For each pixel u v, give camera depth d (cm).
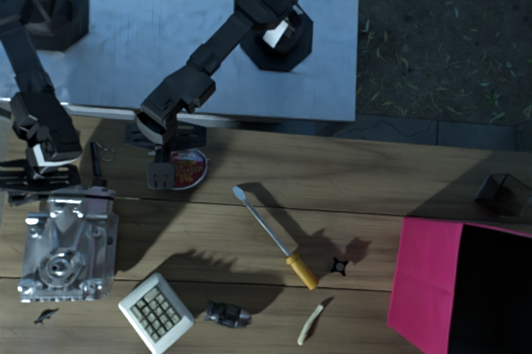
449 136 202.5
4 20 78.3
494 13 209.2
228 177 109.6
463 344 106.6
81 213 92.0
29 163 77.2
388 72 201.3
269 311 108.5
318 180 112.2
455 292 113.2
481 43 207.4
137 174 107.1
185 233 107.4
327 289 110.6
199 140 85.9
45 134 74.2
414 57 203.2
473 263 114.3
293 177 111.5
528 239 99.7
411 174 115.3
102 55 120.7
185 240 107.3
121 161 106.8
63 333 102.8
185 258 107.0
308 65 127.4
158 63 122.4
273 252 109.6
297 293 109.6
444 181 116.2
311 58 127.6
